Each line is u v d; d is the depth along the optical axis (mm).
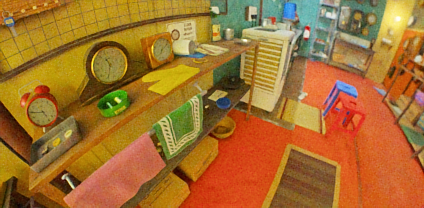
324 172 935
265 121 1492
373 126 1255
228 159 1139
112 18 428
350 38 2441
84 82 376
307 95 1890
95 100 412
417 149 701
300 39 3227
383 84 2235
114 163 287
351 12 2107
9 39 160
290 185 902
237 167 1074
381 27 1777
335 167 949
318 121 1433
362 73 2556
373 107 1575
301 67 2808
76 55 377
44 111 261
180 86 481
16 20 159
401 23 1394
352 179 818
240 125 1461
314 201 764
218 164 1104
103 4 383
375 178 748
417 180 546
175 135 460
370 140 1095
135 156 332
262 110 1644
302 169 995
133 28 537
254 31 1156
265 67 1293
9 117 202
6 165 192
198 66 598
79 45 373
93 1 346
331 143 1165
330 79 2359
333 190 793
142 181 391
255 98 1539
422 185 490
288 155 1122
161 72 553
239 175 1015
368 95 1873
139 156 343
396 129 1128
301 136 1284
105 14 409
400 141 962
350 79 2411
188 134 523
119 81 467
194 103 492
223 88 1260
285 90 2007
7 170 193
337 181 842
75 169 462
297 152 1137
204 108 993
